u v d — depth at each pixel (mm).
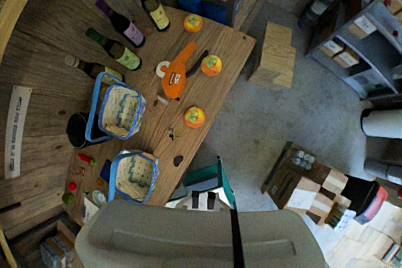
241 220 107
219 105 508
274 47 854
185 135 525
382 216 1012
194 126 477
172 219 106
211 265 58
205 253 78
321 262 56
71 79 463
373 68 699
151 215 108
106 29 489
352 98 1145
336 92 1179
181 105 527
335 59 1064
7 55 197
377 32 649
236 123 1338
